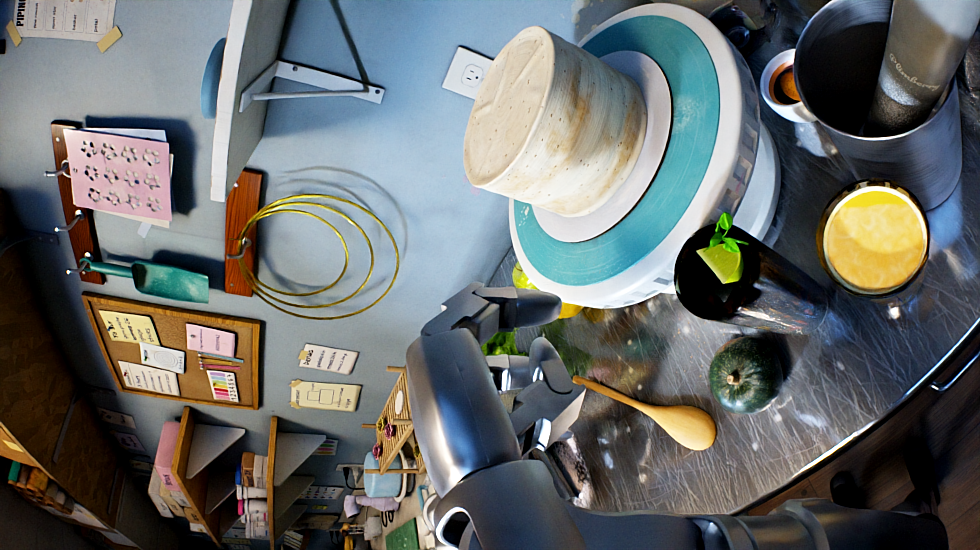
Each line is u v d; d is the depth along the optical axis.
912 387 0.187
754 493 0.292
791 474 0.266
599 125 0.271
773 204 0.312
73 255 0.566
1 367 0.453
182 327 0.762
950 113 0.106
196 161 0.538
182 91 0.456
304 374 0.990
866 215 0.174
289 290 0.779
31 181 0.435
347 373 1.014
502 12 0.497
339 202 0.666
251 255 0.682
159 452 0.888
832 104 0.213
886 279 0.161
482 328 0.218
